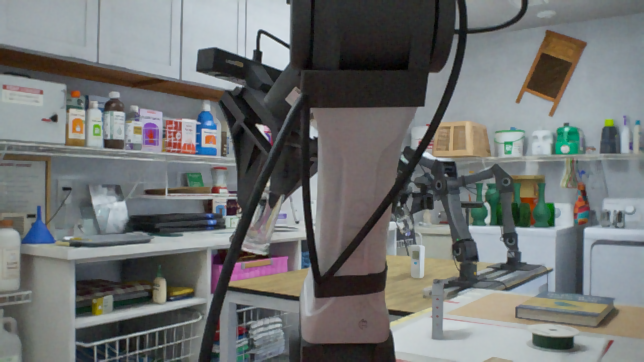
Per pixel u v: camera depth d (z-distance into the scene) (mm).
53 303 1903
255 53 691
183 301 2278
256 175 601
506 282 2263
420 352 869
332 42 316
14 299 1936
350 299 404
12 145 2106
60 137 2138
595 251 3474
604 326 1034
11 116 1985
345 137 347
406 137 5017
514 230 2562
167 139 2534
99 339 2482
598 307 1098
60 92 2137
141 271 2590
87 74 2499
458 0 355
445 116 4978
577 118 4352
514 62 4637
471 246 2127
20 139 2012
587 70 4313
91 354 2267
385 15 312
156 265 2530
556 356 844
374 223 363
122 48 2291
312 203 3247
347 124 343
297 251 2848
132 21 2329
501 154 4456
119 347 2652
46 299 1929
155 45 2425
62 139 2144
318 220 396
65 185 2430
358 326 416
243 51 2859
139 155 2709
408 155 2406
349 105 330
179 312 2405
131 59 2319
